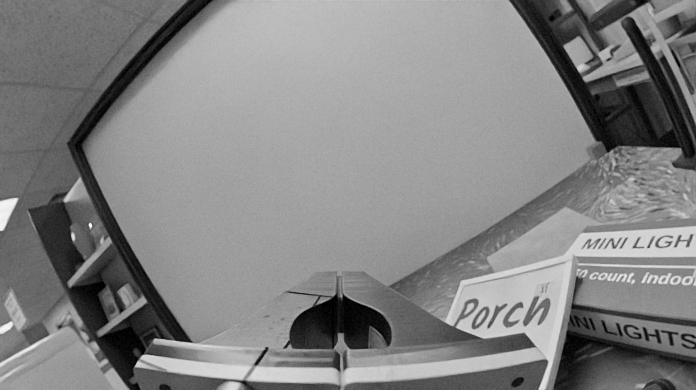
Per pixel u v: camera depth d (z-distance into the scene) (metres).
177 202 1.004
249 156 0.940
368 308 0.103
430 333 0.086
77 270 1.546
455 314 0.462
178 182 0.993
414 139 0.862
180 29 0.916
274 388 0.055
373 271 0.930
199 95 0.940
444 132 0.847
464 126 0.837
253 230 0.971
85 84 1.540
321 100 0.885
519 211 0.823
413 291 0.790
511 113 0.812
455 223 0.876
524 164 0.824
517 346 0.063
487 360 0.060
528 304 0.353
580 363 0.293
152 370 0.054
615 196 0.545
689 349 0.188
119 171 1.032
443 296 0.669
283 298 0.107
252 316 0.094
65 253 1.590
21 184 1.751
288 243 0.958
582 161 0.795
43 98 1.347
